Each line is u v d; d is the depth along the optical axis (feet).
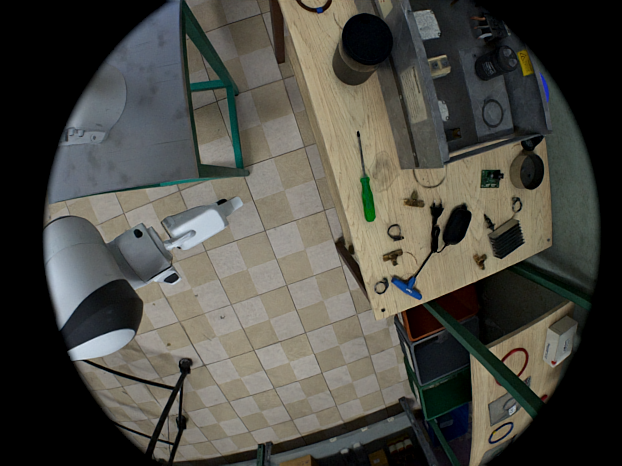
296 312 4.241
